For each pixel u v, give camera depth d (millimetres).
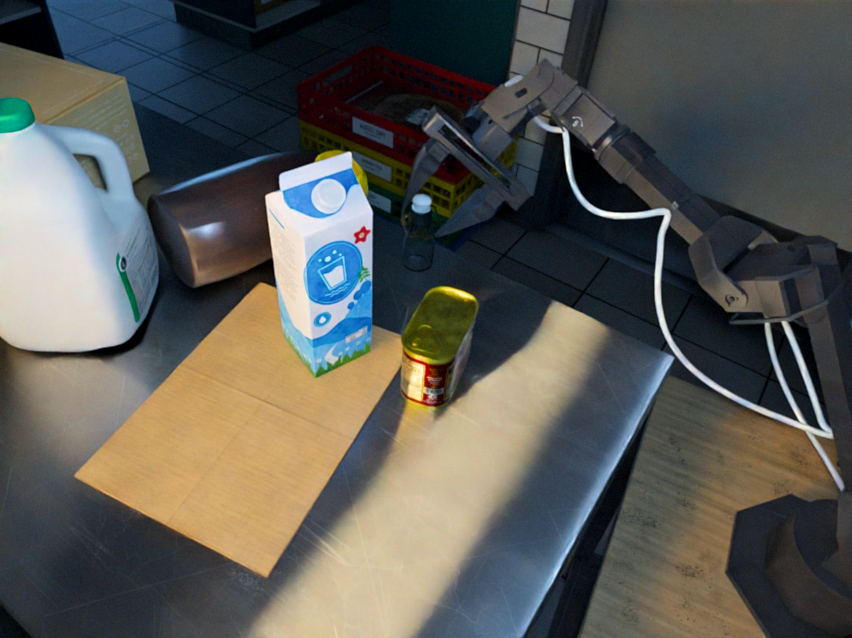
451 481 626
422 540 583
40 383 680
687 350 2002
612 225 2285
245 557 558
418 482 624
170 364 708
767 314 610
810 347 2024
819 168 1799
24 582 536
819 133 1750
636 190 687
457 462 642
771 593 754
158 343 728
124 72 3082
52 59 884
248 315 761
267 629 522
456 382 699
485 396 701
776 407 1862
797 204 1887
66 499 590
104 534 569
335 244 592
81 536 567
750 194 1949
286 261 617
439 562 569
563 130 744
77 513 581
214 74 3115
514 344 758
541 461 648
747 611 747
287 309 674
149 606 529
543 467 643
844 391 620
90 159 849
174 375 693
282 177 558
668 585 764
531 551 581
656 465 881
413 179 760
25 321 666
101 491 598
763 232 677
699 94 1873
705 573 777
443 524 595
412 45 2372
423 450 649
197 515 583
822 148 1766
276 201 595
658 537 807
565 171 2259
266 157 796
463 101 2212
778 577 748
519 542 586
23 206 580
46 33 2435
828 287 597
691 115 1919
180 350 723
